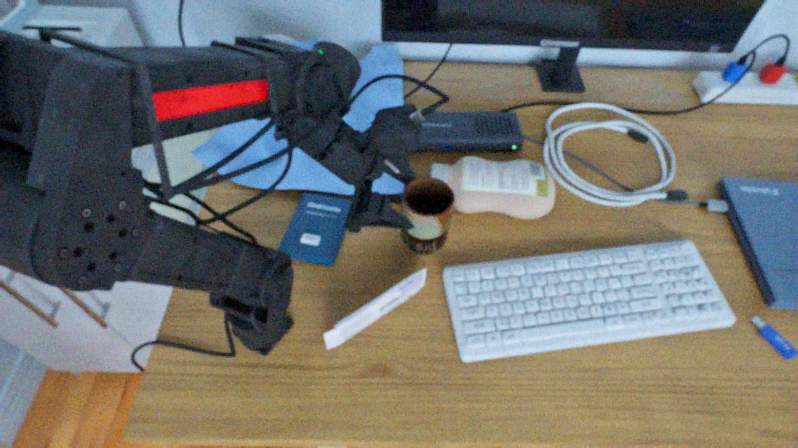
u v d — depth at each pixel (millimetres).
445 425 522
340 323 545
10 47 238
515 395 544
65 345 1062
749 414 540
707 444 519
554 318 581
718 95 829
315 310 600
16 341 1046
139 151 869
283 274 491
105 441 1176
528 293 599
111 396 1241
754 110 873
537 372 561
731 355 582
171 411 521
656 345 587
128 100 235
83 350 1085
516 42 707
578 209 715
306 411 526
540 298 602
